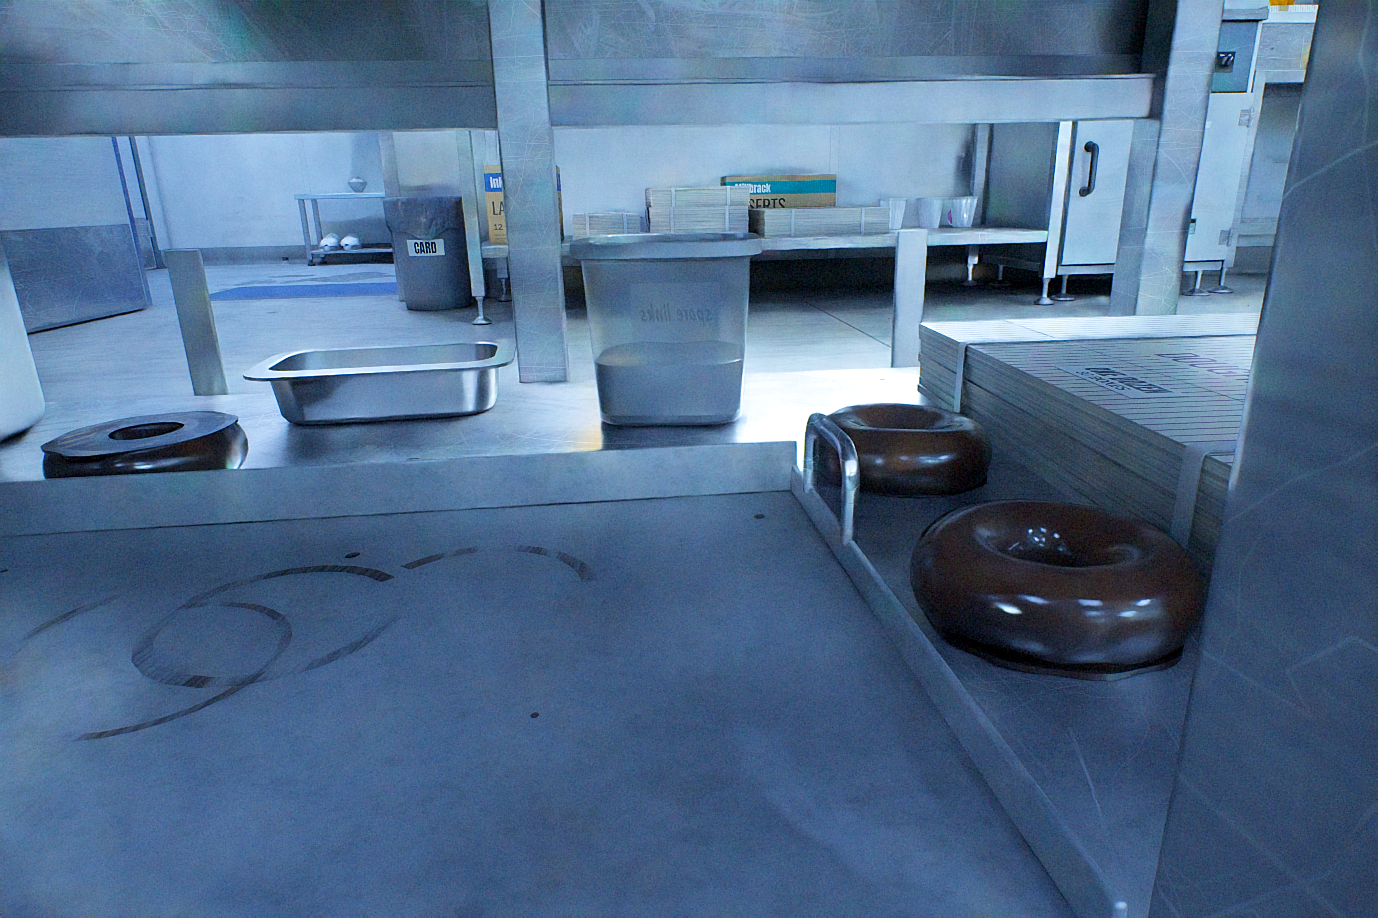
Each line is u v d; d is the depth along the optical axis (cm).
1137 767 21.7
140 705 24.7
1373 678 5.3
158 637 28.6
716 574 32.3
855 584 30.9
